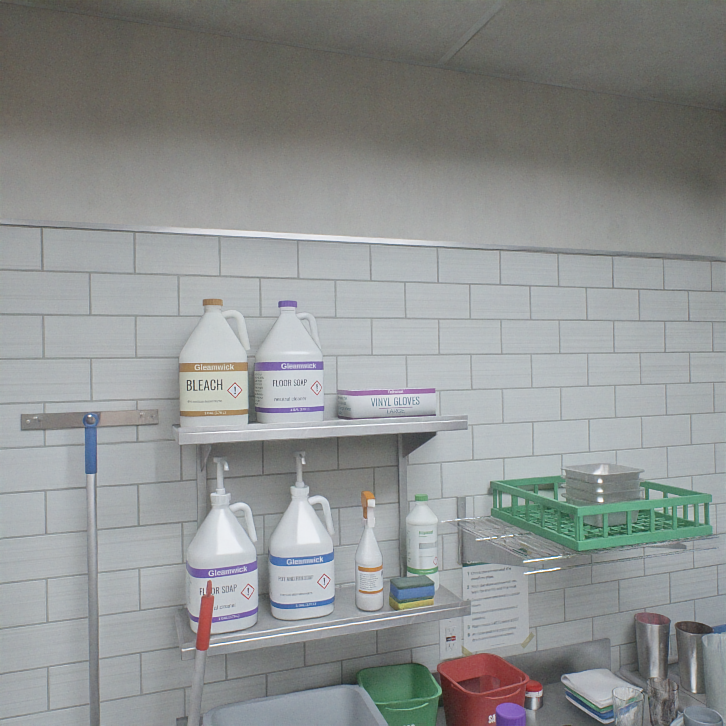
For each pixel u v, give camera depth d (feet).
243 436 4.627
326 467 5.722
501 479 6.303
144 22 5.252
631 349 6.838
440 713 5.885
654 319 6.943
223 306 5.442
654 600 6.901
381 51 5.773
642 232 6.915
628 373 6.821
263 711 4.974
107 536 5.124
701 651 6.121
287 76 5.656
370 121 5.906
